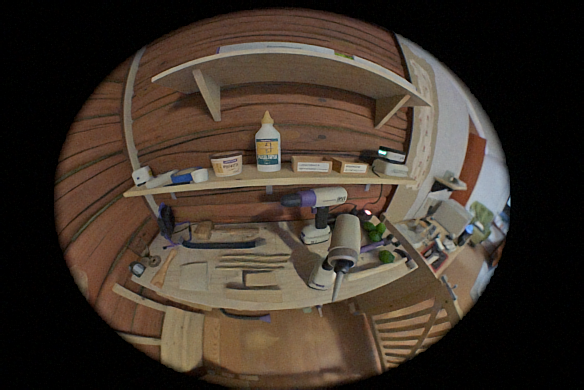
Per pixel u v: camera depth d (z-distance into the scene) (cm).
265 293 29.1
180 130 34.9
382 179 34.3
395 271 31.6
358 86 24.7
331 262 20.9
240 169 36.2
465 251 63.3
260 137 31.2
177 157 41.2
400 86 14.6
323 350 34.1
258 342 44.0
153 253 37.6
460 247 32.1
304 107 35.6
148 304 23.6
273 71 21.1
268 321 63.0
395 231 53.6
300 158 40.3
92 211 14.6
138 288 25.2
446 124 27.8
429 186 56.6
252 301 26.4
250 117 36.8
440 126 30.1
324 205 38.6
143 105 22.4
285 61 15.6
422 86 17.5
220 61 12.3
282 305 26.9
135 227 38.1
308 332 53.0
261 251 46.4
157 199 50.9
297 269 39.0
